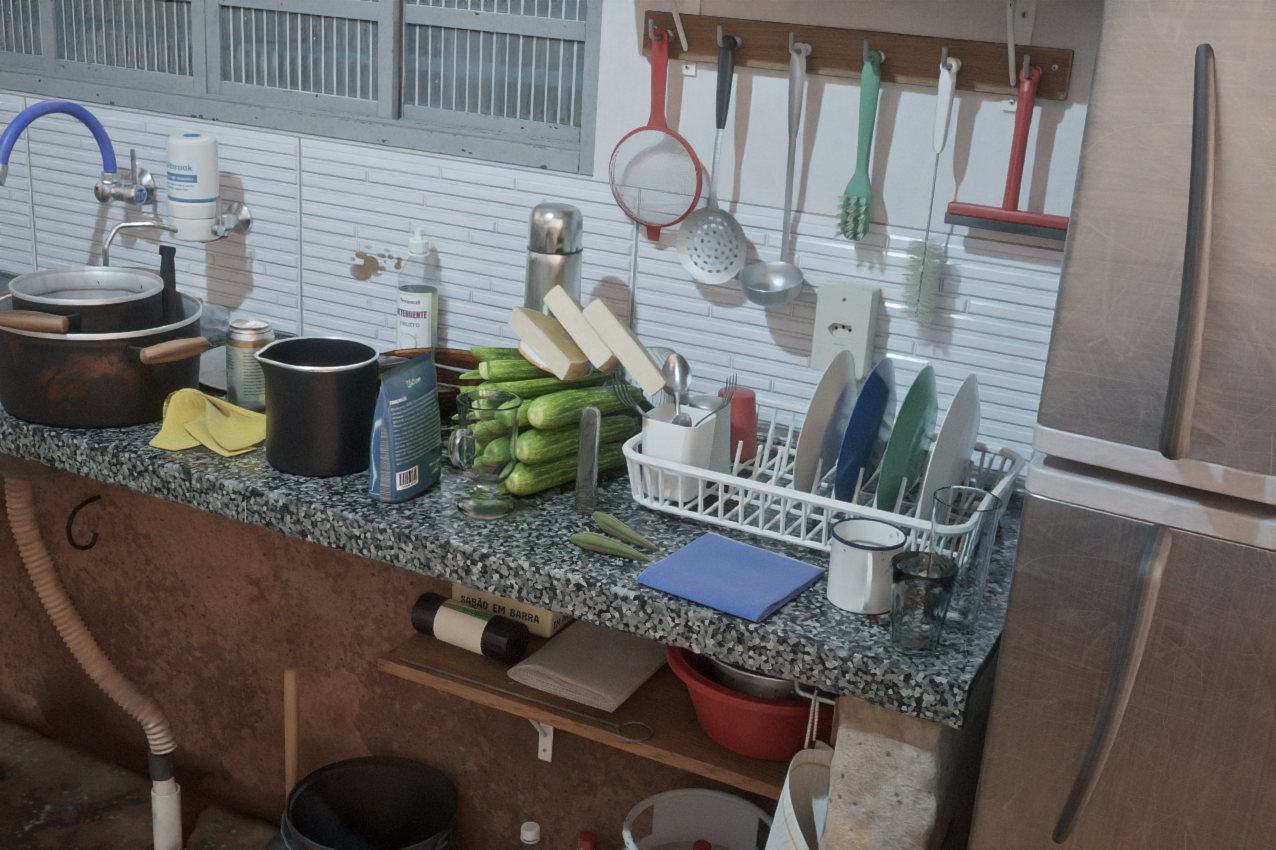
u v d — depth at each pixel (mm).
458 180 2192
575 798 2410
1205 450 1061
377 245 2293
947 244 1884
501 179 2156
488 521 1737
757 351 2043
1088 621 1138
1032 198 1825
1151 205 1036
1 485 2856
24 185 2606
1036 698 1176
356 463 1853
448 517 1741
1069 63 1749
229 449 1887
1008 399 1898
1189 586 1092
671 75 2001
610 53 2033
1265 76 979
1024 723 1187
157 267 2518
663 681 2096
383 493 1763
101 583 2801
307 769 2675
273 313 2424
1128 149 1035
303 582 2561
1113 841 1174
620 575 1617
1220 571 1078
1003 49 1778
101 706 2897
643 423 1766
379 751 2584
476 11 2194
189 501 1845
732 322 2052
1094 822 1178
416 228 2192
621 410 2034
